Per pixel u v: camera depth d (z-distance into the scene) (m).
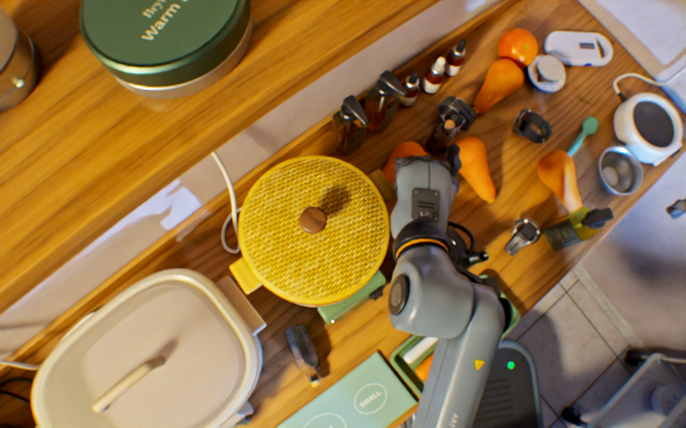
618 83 0.877
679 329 1.318
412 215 0.532
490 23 0.895
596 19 0.913
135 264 0.716
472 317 0.462
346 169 0.614
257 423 0.709
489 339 0.463
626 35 0.879
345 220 0.588
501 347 1.341
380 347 0.744
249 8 0.211
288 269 0.574
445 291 0.450
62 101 0.216
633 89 0.875
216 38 0.193
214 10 0.196
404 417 0.719
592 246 0.795
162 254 0.766
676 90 0.856
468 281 0.474
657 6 0.777
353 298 0.682
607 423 1.349
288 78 0.223
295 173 0.604
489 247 0.788
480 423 1.286
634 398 1.369
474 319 0.462
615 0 0.847
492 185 0.781
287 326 0.747
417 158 0.583
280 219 0.586
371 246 0.587
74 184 0.206
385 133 0.829
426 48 0.828
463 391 0.461
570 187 0.771
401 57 0.784
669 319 1.335
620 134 0.823
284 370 0.730
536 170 0.824
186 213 0.725
